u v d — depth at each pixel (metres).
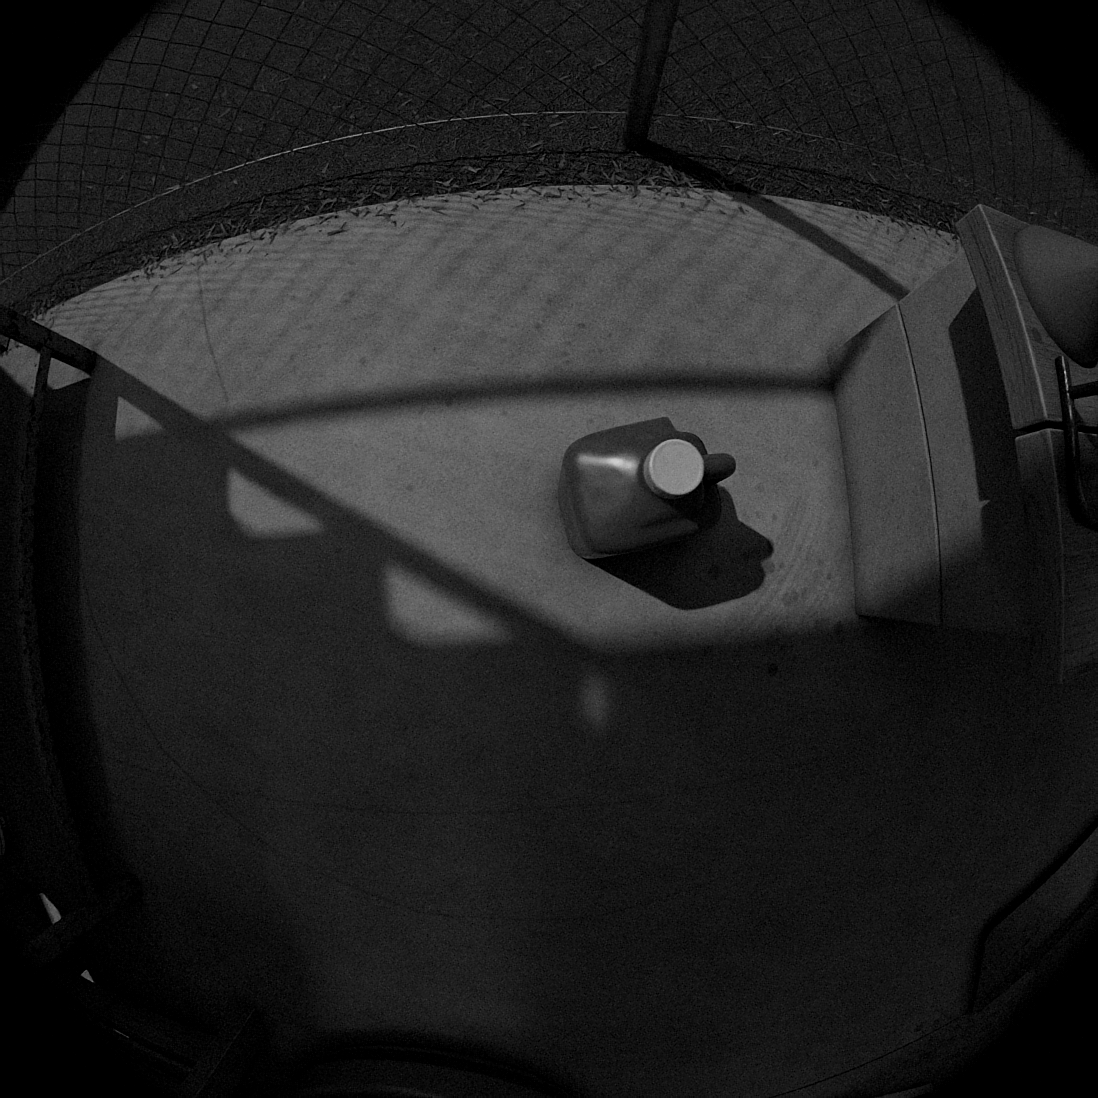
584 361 0.688
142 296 0.690
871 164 0.714
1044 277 0.244
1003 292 0.276
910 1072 0.629
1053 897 0.650
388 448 0.681
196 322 0.688
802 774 0.667
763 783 0.666
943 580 0.483
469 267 0.693
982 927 0.651
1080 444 0.260
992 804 0.664
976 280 0.302
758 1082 0.636
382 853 0.657
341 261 0.693
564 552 0.677
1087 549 0.256
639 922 0.655
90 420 0.680
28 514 0.548
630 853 0.661
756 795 0.665
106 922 0.638
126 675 0.663
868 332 0.575
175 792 0.656
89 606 0.667
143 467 0.678
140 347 0.686
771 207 0.703
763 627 0.675
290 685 0.667
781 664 0.673
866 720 0.671
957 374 0.425
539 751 0.666
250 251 0.694
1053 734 0.670
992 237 0.268
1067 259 0.223
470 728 0.667
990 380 0.378
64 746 0.655
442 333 0.689
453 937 0.652
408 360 0.687
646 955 0.653
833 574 0.679
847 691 0.672
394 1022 0.641
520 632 0.673
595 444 0.464
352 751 0.664
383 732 0.665
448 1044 0.640
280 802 0.659
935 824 0.663
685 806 0.664
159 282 0.691
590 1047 0.642
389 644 0.671
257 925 0.647
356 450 0.681
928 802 0.665
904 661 0.675
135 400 0.682
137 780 0.656
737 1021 0.645
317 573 0.674
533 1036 0.643
